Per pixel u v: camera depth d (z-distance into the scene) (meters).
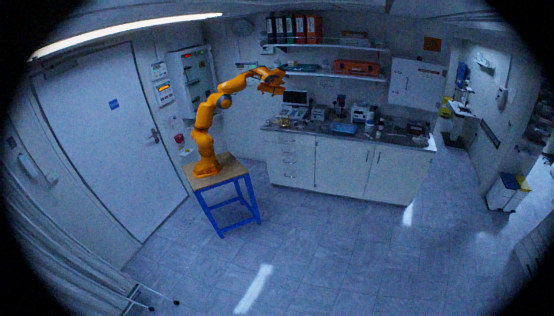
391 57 1.759
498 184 2.007
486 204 2.200
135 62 1.538
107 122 1.494
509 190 1.820
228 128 2.980
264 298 1.600
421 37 1.519
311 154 2.180
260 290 1.667
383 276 1.690
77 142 1.280
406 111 2.072
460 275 1.531
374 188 2.214
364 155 1.995
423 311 1.319
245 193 2.678
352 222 2.242
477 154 2.778
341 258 1.900
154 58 1.705
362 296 1.551
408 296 1.477
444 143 3.388
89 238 1.438
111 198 1.657
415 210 2.290
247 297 1.609
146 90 1.752
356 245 2.004
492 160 2.283
